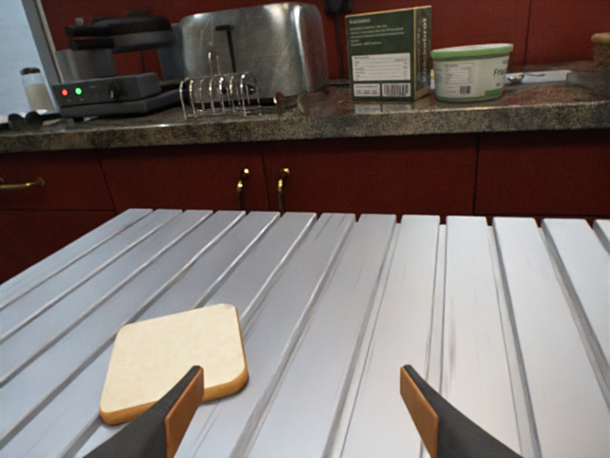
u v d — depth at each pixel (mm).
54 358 341
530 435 248
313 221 555
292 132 738
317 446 243
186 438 258
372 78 785
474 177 718
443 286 399
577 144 652
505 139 678
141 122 864
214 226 560
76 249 538
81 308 407
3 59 2289
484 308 343
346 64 1249
